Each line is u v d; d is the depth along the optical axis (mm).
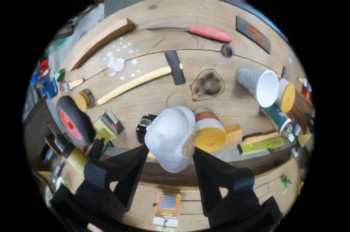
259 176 213
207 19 94
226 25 90
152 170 374
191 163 380
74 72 193
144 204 234
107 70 209
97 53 164
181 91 242
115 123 320
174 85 233
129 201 57
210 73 195
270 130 267
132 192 64
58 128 652
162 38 150
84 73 205
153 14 98
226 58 158
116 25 89
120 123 352
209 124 181
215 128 172
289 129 82
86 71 201
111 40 143
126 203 53
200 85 223
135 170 80
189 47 160
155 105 282
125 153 74
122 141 437
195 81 218
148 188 283
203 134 186
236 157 354
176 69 180
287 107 87
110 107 304
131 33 137
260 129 277
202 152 86
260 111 227
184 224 169
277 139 283
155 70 197
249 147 327
